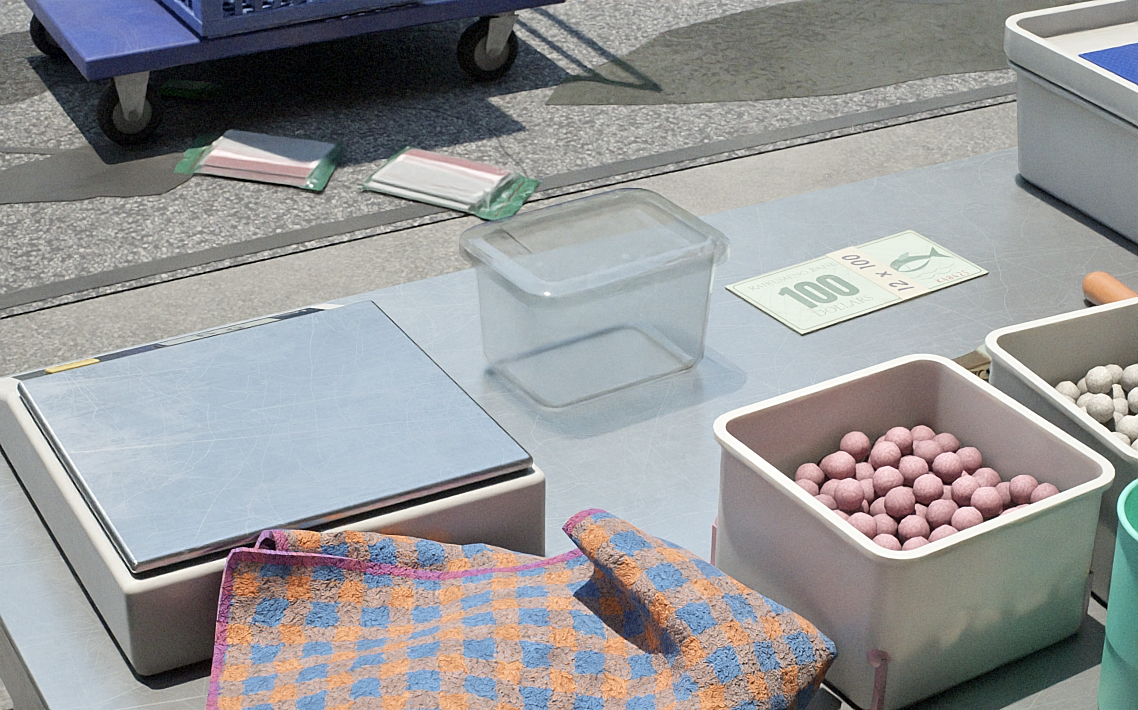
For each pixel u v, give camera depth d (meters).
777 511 0.902
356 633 0.889
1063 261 1.275
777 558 0.911
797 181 2.990
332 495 0.924
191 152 3.045
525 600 0.893
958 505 0.944
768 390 1.130
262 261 2.748
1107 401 0.994
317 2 3.070
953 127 3.181
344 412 0.987
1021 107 1.356
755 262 1.267
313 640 0.884
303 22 3.088
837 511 0.926
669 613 0.848
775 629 0.864
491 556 0.936
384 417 0.984
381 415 0.985
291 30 3.080
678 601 0.849
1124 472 0.921
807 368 1.152
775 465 0.962
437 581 0.917
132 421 0.977
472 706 0.829
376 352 1.039
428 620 0.896
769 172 3.016
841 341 1.180
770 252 1.279
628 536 0.874
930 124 3.189
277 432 0.970
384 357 1.035
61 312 2.608
